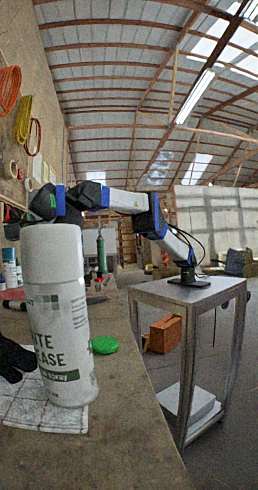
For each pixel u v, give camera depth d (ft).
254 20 2.318
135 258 30.449
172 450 0.317
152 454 0.312
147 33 6.485
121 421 0.464
